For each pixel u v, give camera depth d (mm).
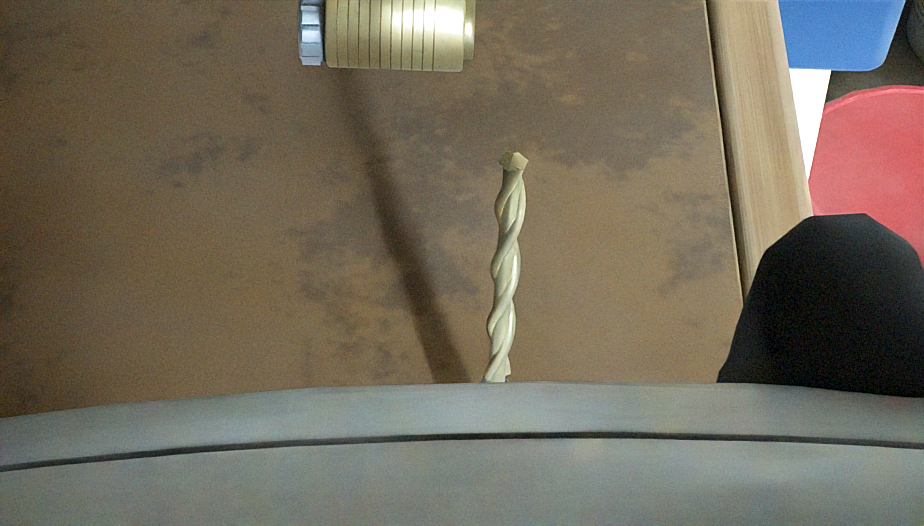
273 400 82
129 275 411
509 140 444
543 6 479
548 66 463
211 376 392
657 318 406
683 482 74
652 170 438
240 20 472
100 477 76
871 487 74
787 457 75
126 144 440
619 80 460
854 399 81
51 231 419
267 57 463
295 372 393
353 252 417
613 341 401
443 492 73
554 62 464
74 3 475
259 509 73
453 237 421
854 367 83
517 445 76
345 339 400
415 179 434
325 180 433
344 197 429
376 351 398
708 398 81
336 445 77
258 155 438
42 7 474
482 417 79
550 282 413
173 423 80
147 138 441
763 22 477
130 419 81
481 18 475
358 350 398
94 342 397
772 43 472
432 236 422
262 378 392
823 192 1398
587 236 423
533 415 79
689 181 436
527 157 440
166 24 470
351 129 445
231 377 392
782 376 86
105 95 451
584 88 458
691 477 74
